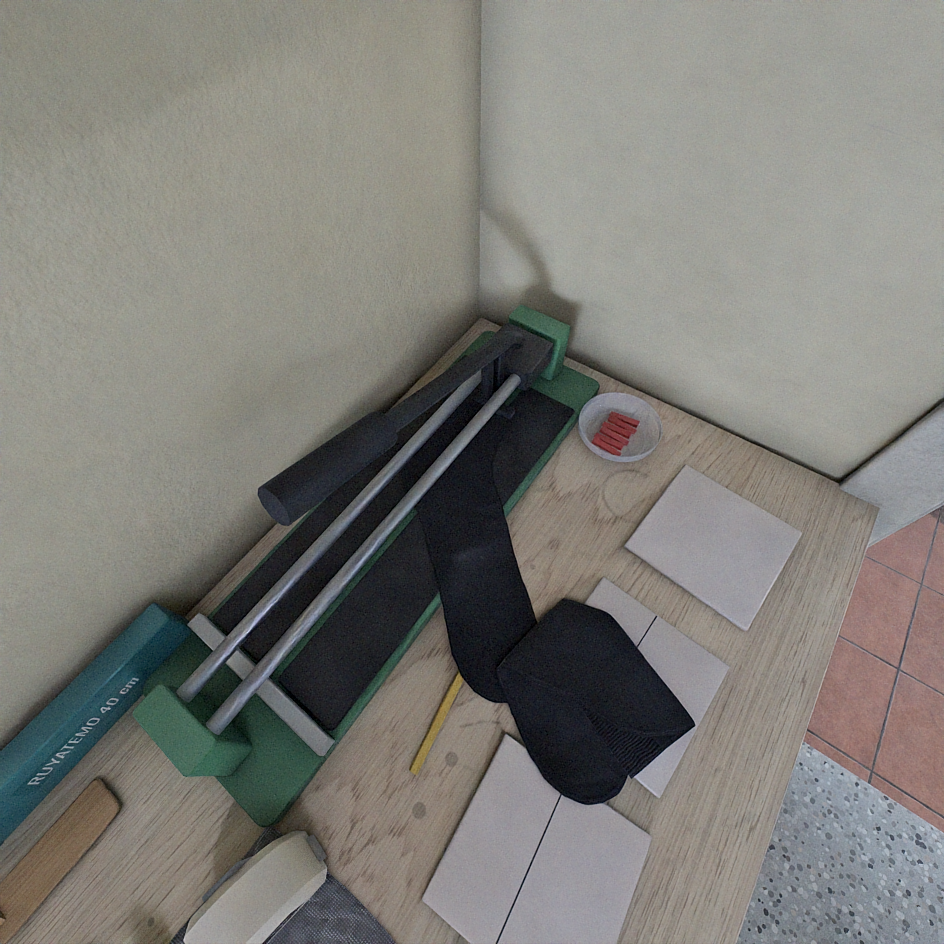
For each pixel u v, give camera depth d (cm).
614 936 29.9
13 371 23.6
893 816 100.3
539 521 45.4
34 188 20.9
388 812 34.2
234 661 37.3
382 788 35.0
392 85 33.4
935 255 30.7
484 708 37.4
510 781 34.3
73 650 35.0
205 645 39.4
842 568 41.8
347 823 34.0
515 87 39.0
